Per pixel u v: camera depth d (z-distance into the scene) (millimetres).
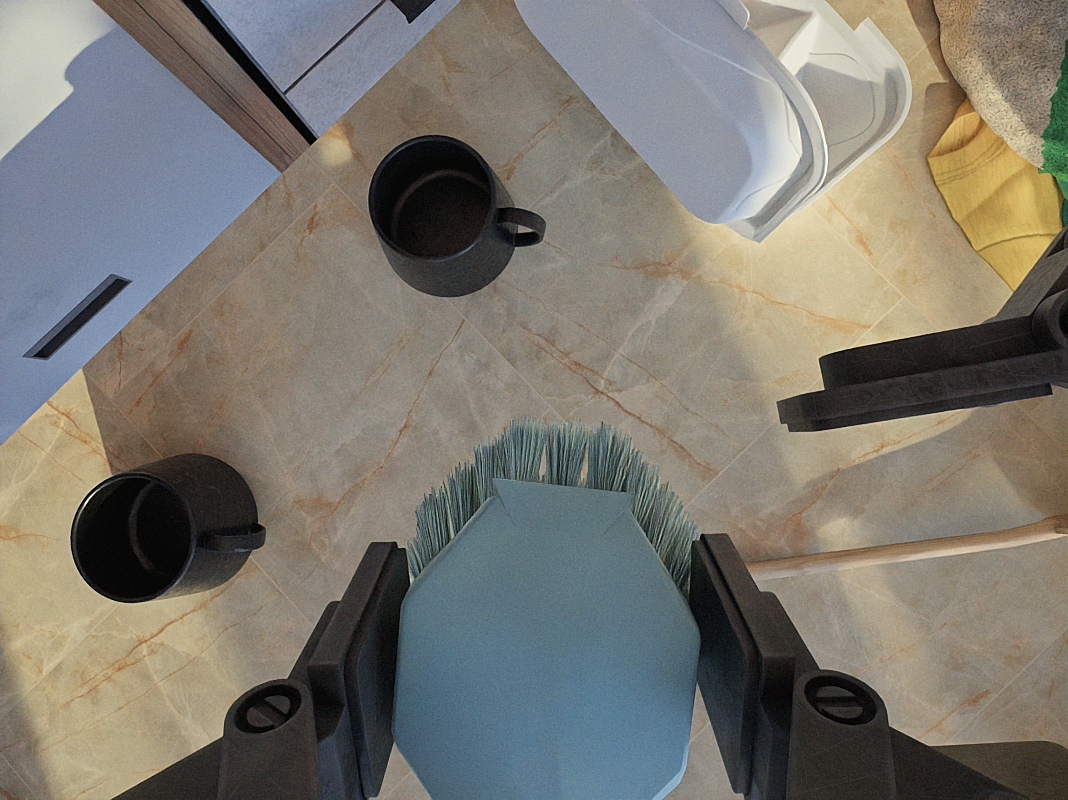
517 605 106
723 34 269
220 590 445
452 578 107
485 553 106
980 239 426
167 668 444
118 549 429
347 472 445
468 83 455
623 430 436
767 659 94
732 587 111
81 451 456
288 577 443
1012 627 415
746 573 115
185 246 888
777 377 432
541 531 105
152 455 453
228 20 436
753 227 372
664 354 437
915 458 424
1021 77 395
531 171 449
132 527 441
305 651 111
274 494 447
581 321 441
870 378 112
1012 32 395
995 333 108
